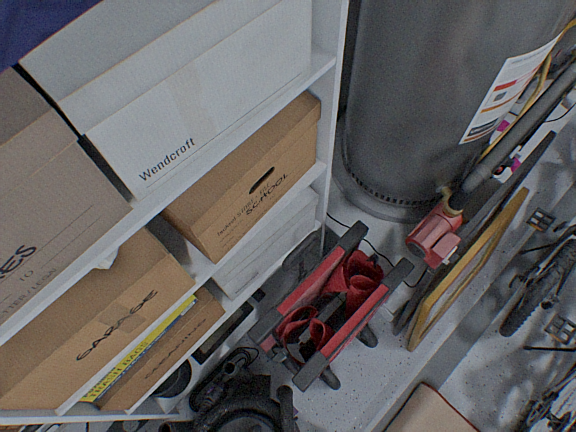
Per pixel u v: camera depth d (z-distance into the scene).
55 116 0.495
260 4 0.605
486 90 1.125
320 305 1.787
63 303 0.848
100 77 0.504
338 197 1.817
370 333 1.894
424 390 1.872
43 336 0.823
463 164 1.514
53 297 0.679
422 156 1.416
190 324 1.282
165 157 0.699
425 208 1.785
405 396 1.936
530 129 1.166
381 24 1.095
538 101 1.195
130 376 1.203
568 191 2.321
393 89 1.217
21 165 0.500
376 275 1.544
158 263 0.876
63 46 0.521
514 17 0.913
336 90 0.946
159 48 0.535
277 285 1.938
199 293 1.293
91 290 0.857
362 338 2.011
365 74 1.293
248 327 1.867
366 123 1.443
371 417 1.905
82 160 0.573
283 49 0.722
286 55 0.739
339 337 1.305
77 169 0.577
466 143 1.361
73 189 0.594
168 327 1.237
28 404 0.872
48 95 0.509
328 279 1.572
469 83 1.096
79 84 0.497
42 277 0.658
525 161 1.432
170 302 1.053
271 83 0.765
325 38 0.835
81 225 0.653
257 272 1.477
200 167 0.756
